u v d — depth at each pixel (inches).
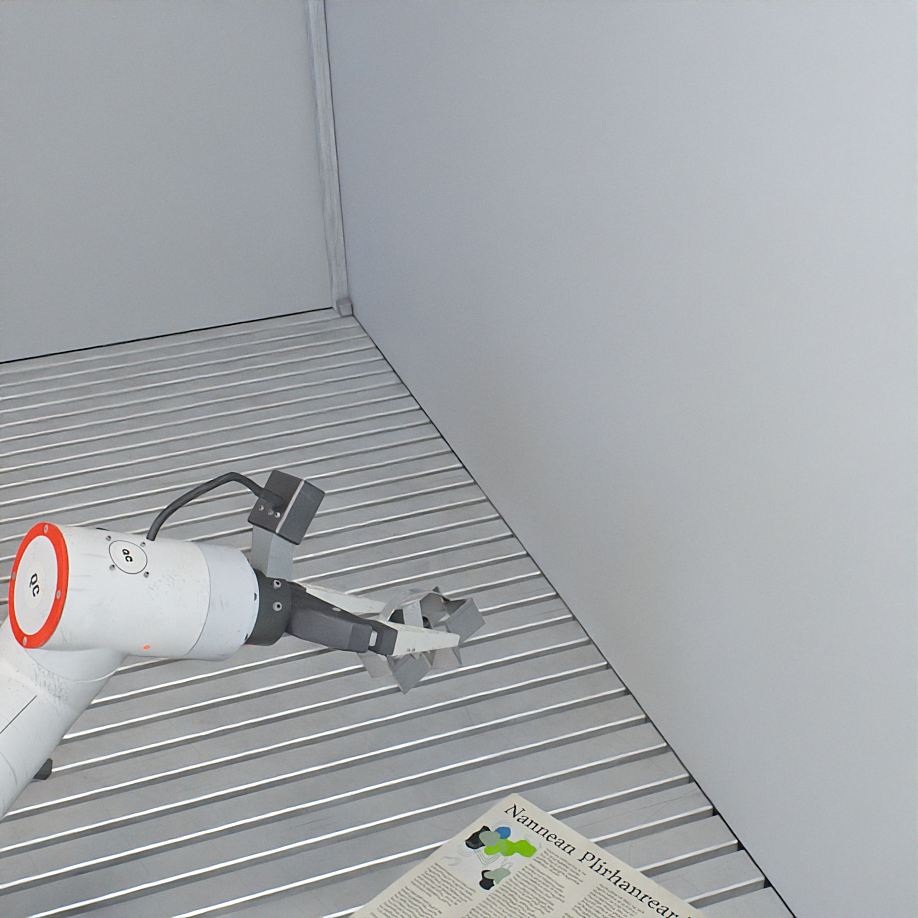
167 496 58.60
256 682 47.33
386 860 40.00
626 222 39.20
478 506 56.85
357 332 72.74
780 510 33.92
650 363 39.50
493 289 51.53
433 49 52.82
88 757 44.34
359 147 66.54
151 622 34.94
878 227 27.83
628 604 44.71
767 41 30.42
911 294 27.22
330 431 63.14
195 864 40.09
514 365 50.91
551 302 46.05
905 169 26.65
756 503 35.03
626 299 40.22
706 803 41.40
